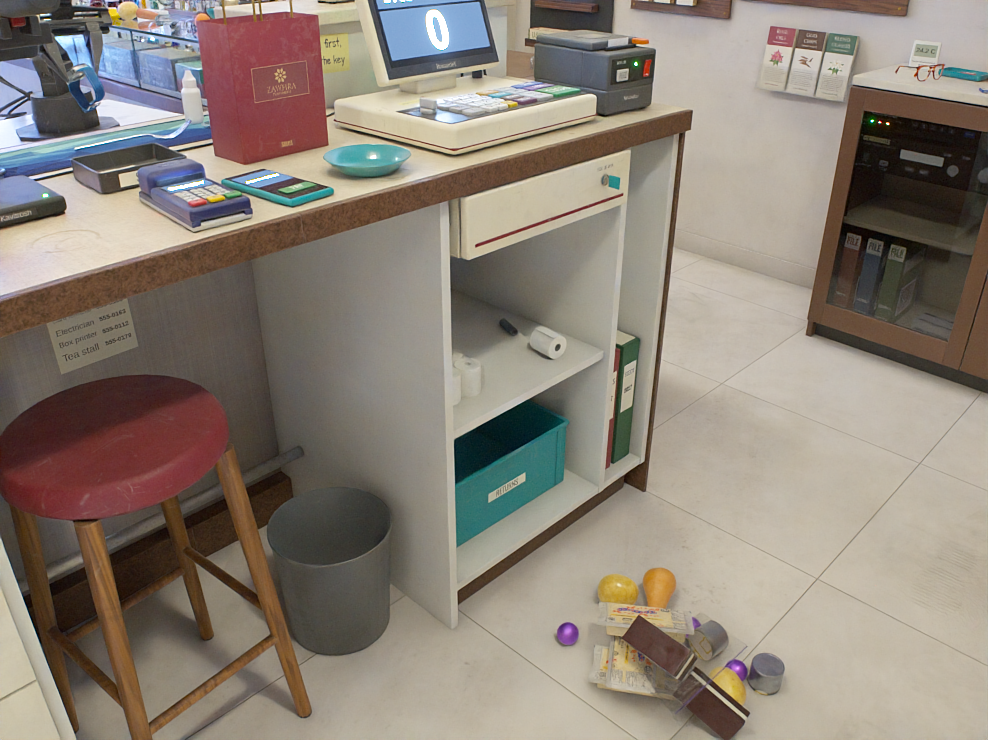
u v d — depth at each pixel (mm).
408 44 1420
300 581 1516
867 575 1816
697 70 3204
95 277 896
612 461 1992
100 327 1540
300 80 1283
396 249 1370
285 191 1101
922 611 1720
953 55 2567
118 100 3454
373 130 1396
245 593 1402
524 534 1770
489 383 1636
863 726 1473
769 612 1721
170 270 957
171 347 1663
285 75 1261
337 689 1545
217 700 1518
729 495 2066
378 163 1261
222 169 1242
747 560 1860
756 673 1526
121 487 1058
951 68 2510
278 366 1807
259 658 1607
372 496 1662
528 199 1361
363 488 1728
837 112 2887
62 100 1722
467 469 1965
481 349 1760
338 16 1530
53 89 1721
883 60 2720
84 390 1254
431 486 1543
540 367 1694
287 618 1700
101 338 1549
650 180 1724
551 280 1796
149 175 1062
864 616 1709
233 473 1222
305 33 1262
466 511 1708
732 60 3090
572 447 1933
